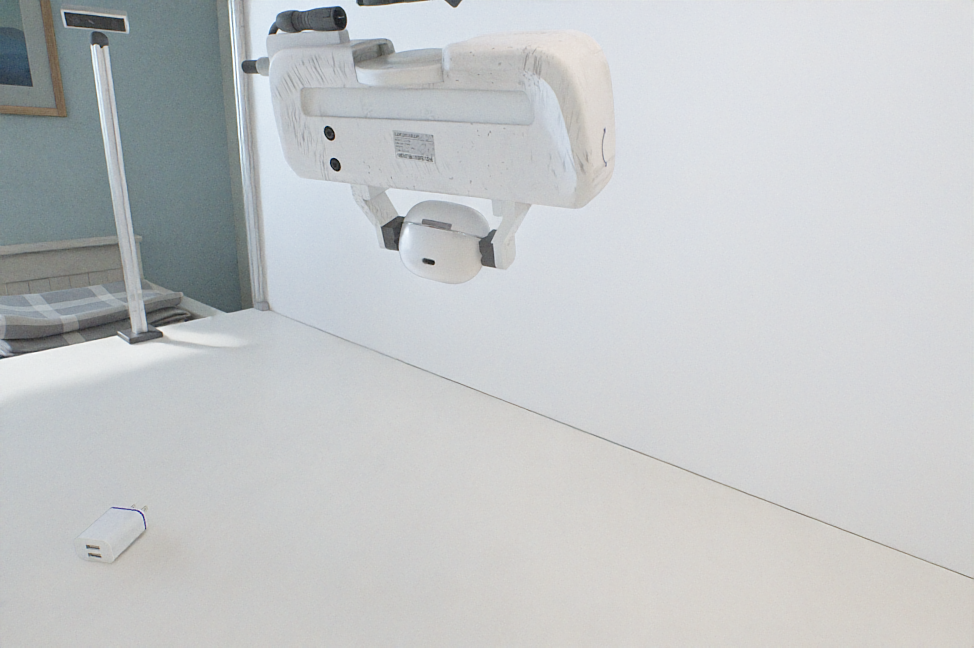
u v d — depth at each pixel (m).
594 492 0.624
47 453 0.639
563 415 0.779
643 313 0.670
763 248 0.569
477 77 0.240
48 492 0.570
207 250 2.327
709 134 0.579
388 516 0.566
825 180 0.522
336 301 1.064
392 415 0.779
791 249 0.553
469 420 0.776
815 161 0.524
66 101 1.819
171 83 2.069
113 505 0.557
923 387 0.506
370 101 0.283
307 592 0.463
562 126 0.235
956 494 0.506
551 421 0.785
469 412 0.800
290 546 0.515
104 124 0.901
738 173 0.569
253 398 0.808
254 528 0.537
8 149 1.724
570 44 0.232
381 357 0.990
